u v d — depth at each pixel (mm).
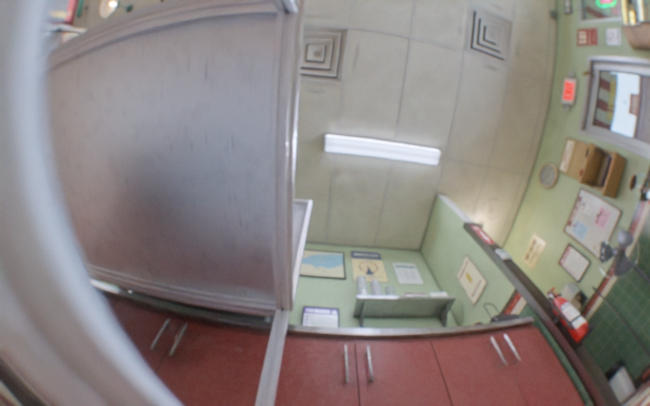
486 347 928
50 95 464
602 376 533
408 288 2362
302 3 455
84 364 56
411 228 2902
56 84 453
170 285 816
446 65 2103
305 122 2366
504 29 1878
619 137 1276
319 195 2708
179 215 688
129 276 803
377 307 1918
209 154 610
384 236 2943
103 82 490
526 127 2343
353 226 2879
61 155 573
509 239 2951
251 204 675
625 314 1014
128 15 399
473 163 2547
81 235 726
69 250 60
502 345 929
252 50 501
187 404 585
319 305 2054
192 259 761
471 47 2033
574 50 1587
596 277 1477
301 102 2279
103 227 708
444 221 2471
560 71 1901
